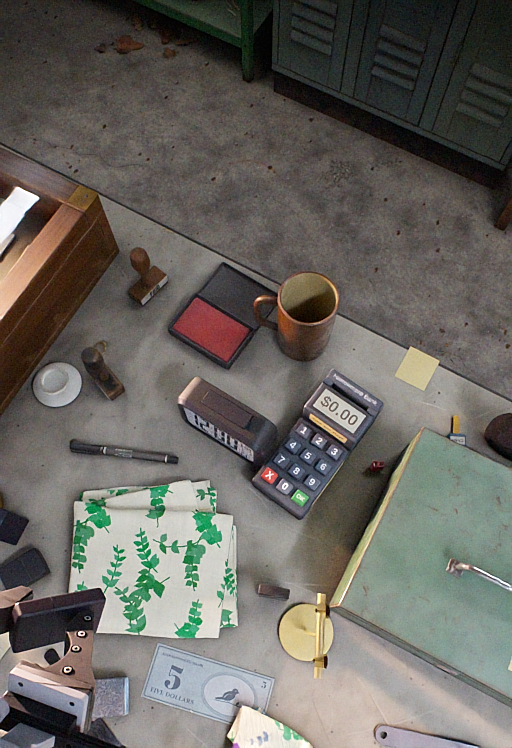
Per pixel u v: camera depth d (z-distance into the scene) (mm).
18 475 646
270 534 627
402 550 531
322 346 660
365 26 1432
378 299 1562
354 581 523
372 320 1543
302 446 624
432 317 1546
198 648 593
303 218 1637
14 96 1766
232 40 1680
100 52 1817
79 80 1784
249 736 555
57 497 639
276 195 1660
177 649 592
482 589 521
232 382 679
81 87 1776
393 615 514
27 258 608
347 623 600
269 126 1732
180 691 580
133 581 595
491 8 1255
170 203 1652
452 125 1543
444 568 526
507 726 572
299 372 683
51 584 612
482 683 498
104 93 1769
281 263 1595
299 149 1707
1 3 1878
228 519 615
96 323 701
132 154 1702
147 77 1787
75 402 672
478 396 674
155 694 579
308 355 667
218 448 656
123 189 1666
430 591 520
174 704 577
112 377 661
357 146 1711
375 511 607
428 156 1681
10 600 300
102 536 604
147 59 1809
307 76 1647
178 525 610
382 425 663
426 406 670
